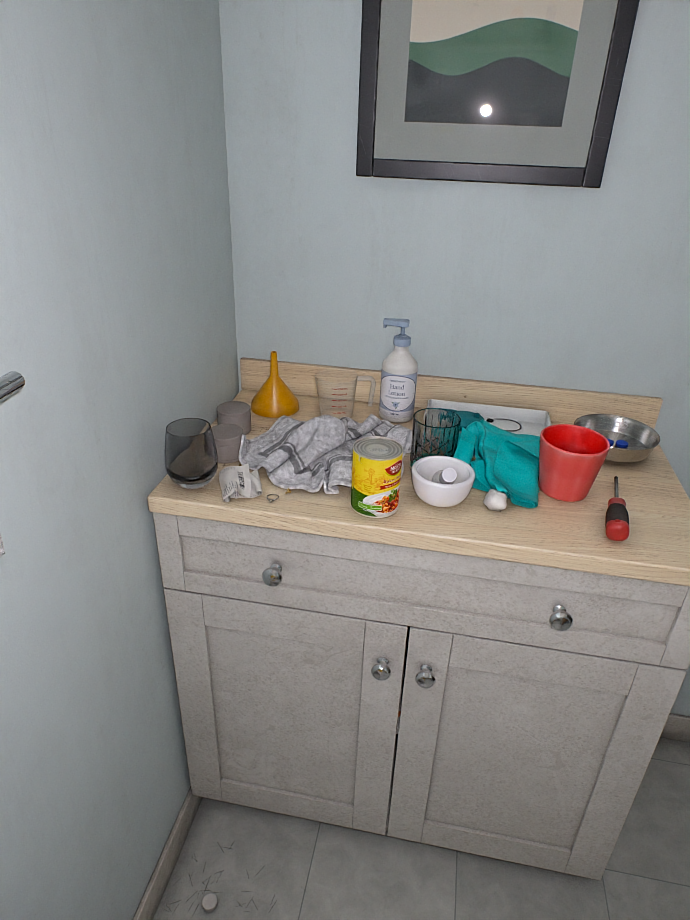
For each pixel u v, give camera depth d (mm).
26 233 664
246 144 1158
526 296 1190
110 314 844
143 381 957
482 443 1091
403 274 1215
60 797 863
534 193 1106
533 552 901
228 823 1405
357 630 1051
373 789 1243
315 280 1253
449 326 1245
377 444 951
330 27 1047
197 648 1147
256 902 1266
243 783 1325
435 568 960
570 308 1186
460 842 1270
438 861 1347
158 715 1168
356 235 1197
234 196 1206
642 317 1169
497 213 1132
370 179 1146
